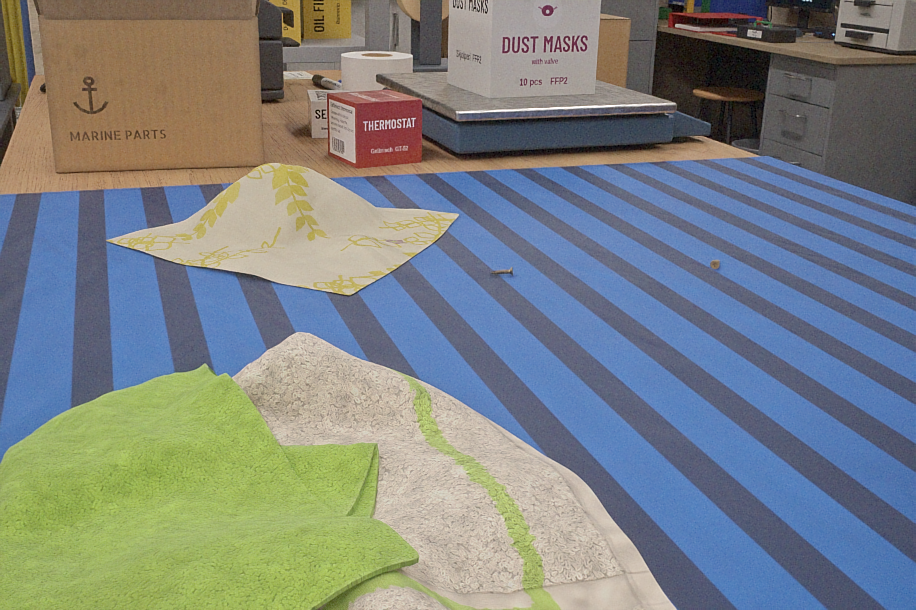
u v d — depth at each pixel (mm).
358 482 414
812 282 730
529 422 509
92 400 521
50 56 955
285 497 407
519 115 1083
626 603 365
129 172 1004
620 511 433
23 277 698
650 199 950
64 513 391
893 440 501
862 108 3817
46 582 346
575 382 556
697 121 1210
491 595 357
